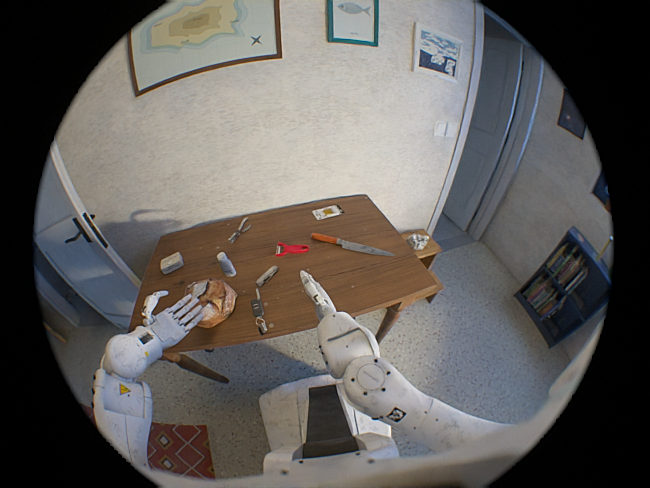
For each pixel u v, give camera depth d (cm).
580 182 66.3
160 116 51.2
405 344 116.5
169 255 73.0
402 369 105.0
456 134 90.0
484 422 18.0
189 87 48.7
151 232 81.1
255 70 52.5
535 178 107.9
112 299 84.9
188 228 87.5
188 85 48.1
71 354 80.7
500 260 162.9
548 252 107.8
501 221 154.8
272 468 16.2
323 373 106.3
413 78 65.5
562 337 78.6
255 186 84.6
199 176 73.0
